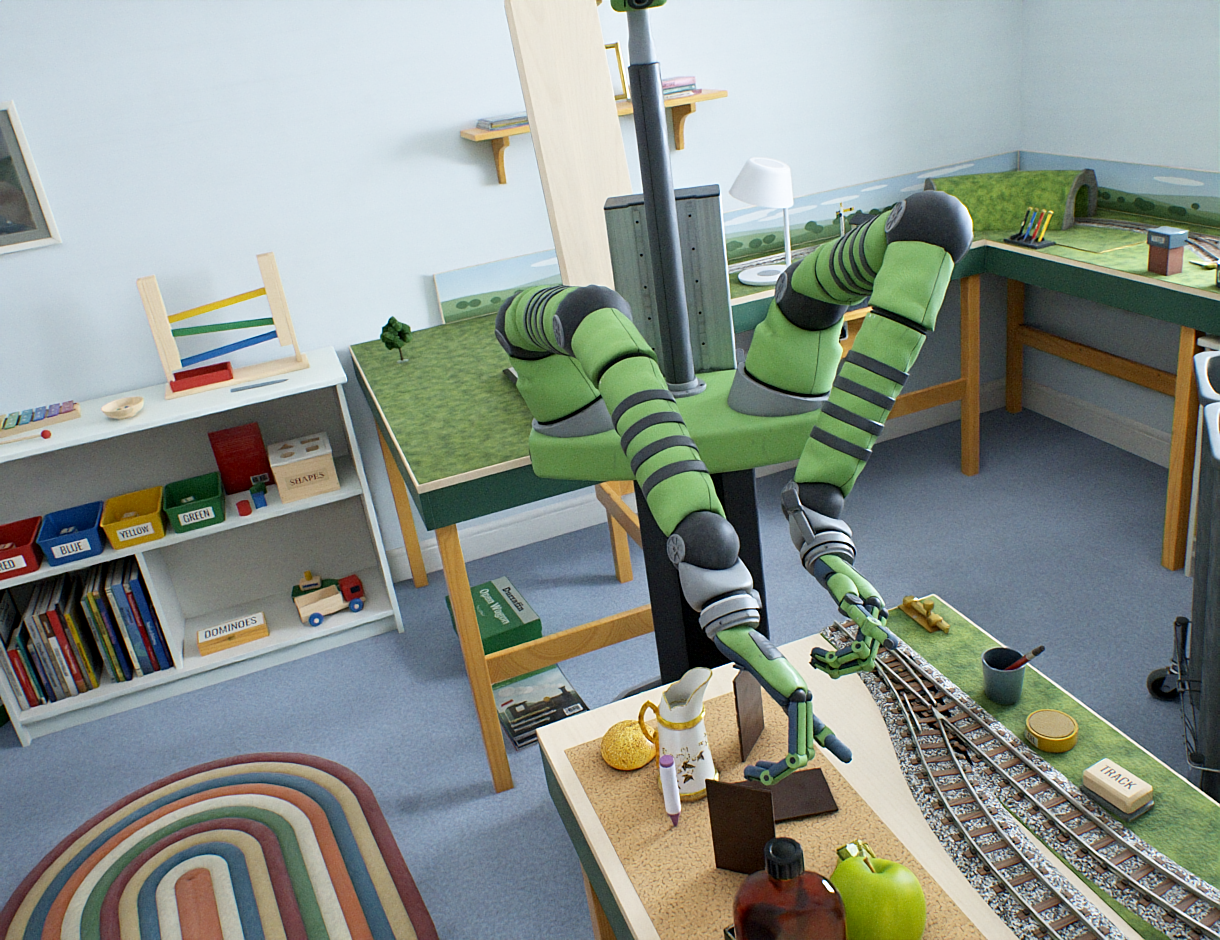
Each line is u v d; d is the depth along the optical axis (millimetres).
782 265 3322
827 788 1193
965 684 1337
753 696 1270
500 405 2530
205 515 2943
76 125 2790
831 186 3621
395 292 3227
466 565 3583
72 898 2374
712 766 1226
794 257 3451
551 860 2290
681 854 1140
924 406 3525
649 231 1760
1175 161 3214
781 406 1699
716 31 3301
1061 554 3142
